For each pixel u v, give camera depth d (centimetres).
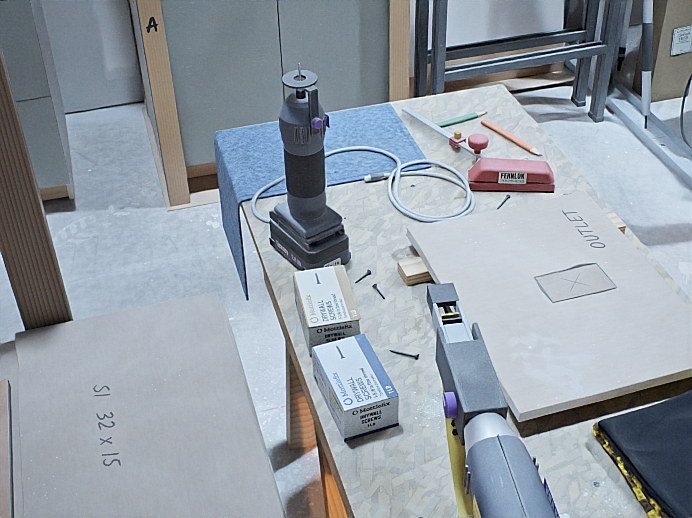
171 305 186.0
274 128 176.3
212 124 290.7
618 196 300.2
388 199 158.5
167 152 288.8
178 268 277.1
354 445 117.9
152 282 272.4
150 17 262.6
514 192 159.3
